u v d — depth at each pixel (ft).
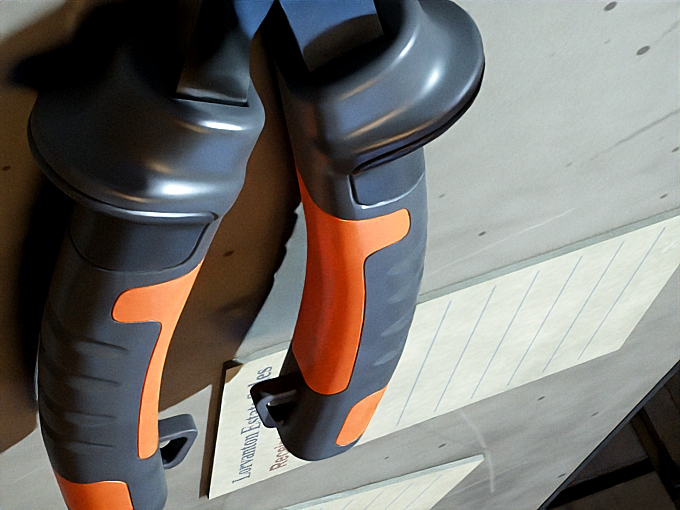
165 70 0.595
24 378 0.892
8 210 0.714
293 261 0.905
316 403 0.885
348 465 1.352
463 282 1.055
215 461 1.164
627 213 1.073
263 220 0.838
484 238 1.001
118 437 0.792
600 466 6.754
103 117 0.597
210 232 0.659
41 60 0.619
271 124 0.746
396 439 1.342
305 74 0.627
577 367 1.381
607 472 6.763
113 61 0.595
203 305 0.907
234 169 0.623
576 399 1.483
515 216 0.989
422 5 0.663
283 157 0.782
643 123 0.940
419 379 1.195
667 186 1.058
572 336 1.265
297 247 0.889
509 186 0.940
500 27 0.755
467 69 0.649
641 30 0.824
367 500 1.469
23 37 0.600
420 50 0.630
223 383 1.025
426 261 0.994
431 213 0.927
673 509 6.726
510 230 1.007
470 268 1.039
